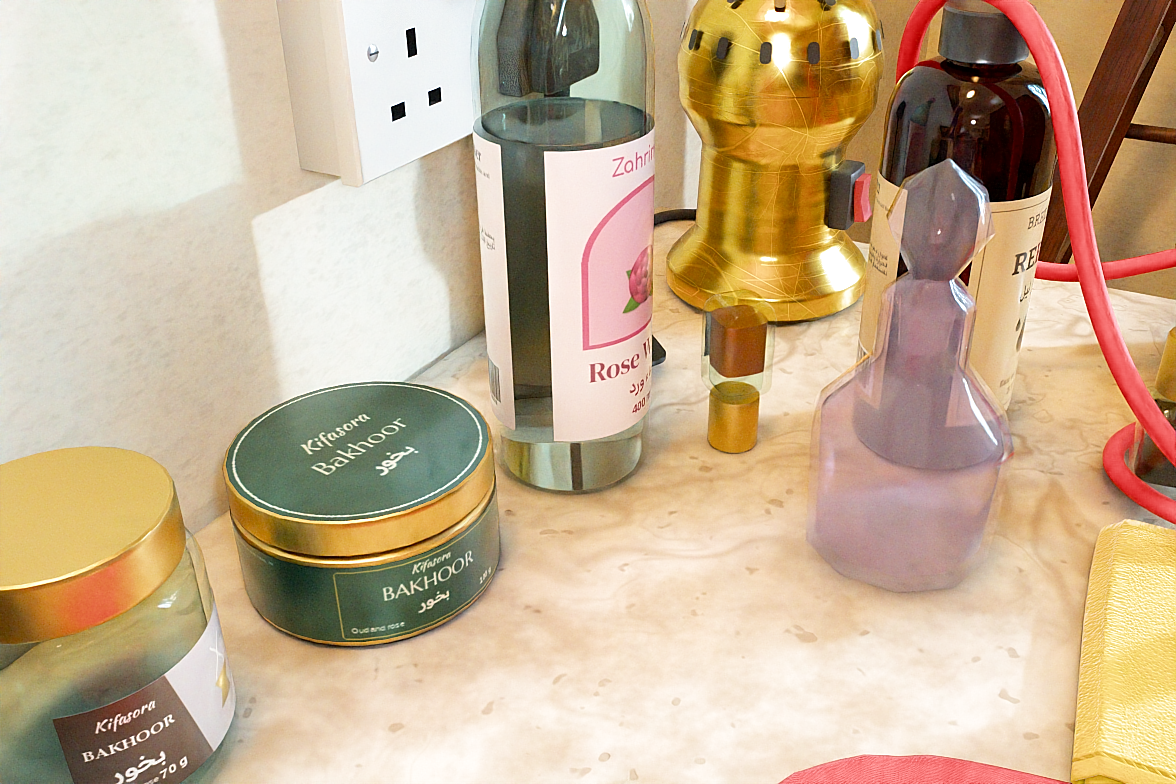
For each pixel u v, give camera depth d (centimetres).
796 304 53.4
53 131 32.9
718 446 44.7
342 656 35.1
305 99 40.4
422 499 33.9
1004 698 33.1
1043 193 38.4
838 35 48.4
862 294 57.0
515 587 37.8
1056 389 48.5
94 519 27.5
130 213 35.9
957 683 33.7
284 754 31.7
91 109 33.8
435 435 36.9
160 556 27.5
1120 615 34.7
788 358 51.3
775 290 53.4
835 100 49.4
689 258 55.8
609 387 40.0
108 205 35.1
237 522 35.4
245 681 34.2
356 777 31.0
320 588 34.1
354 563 33.6
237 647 35.5
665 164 69.4
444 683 34.0
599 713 32.9
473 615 36.6
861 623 36.0
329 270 44.8
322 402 38.9
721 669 34.3
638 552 39.3
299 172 42.0
